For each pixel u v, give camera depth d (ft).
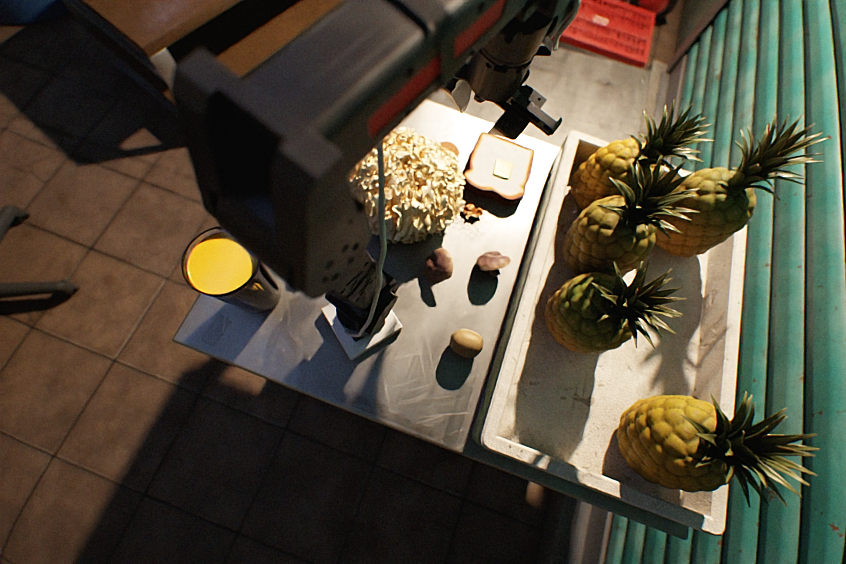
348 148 0.628
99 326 4.193
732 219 1.822
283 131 0.526
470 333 1.874
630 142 1.916
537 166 2.414
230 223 0.730
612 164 1.904
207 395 4.067
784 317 2.475
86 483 3.705
